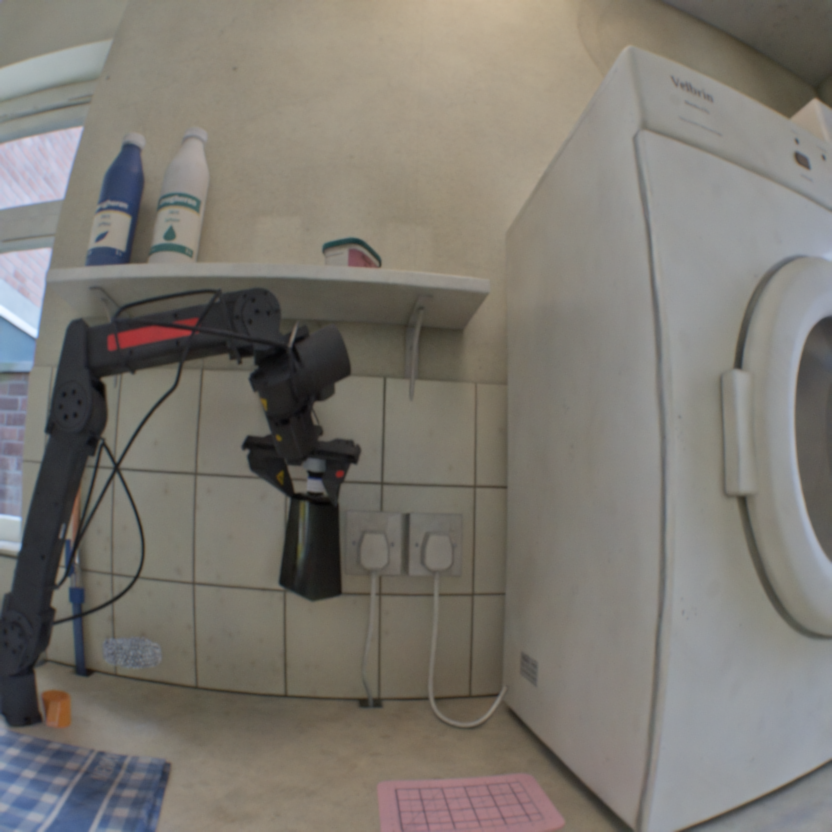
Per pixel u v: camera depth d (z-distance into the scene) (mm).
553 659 616
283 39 949
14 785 347
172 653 800
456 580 890
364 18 983
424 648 870
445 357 932
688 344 416
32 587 514
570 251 612
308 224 917
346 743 658
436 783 548
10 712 477
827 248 470
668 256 422
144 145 880
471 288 772
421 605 876
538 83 1031
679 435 406
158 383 841
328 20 970
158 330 594
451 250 954
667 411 412
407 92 977
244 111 919
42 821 313
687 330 417
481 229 968
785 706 403
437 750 649
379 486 885
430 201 958
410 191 954
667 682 384
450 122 984
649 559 428
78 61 919
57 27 866
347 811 479
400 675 859
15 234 932
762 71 1198
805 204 470
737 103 460
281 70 940
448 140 978
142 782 445
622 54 454
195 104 905
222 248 888
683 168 438
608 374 518
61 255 834
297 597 846
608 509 509
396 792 523
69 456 546
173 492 829
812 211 472
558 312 650
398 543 842
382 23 988
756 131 460
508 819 464
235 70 925
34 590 514
